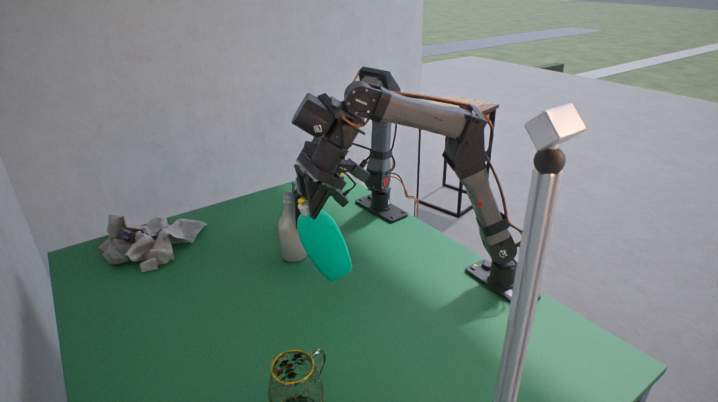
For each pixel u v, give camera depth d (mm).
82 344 973
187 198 2071
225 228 1407
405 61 2491
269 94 2113
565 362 901
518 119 5179
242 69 1997
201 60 1884
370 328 1003
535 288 472
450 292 1108
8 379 868
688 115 5220
